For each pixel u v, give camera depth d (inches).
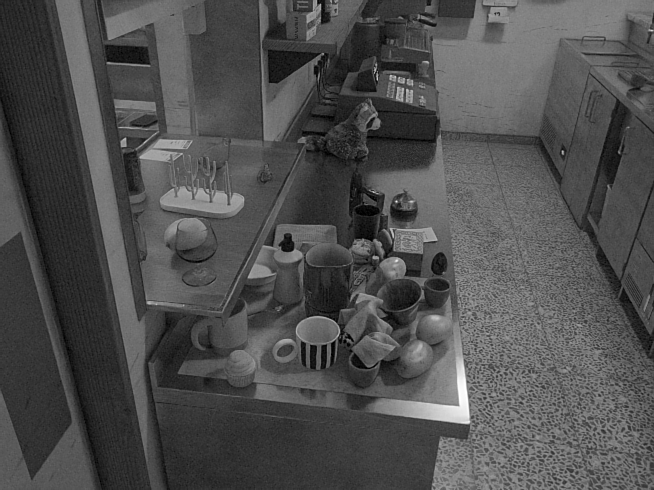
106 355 38.46
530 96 188.57
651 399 93.79
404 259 58.90
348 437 44.00
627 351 103.93
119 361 38.64
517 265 128.40
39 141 31.20
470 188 163.98
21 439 34.45
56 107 30.08
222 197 57.38
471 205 154.38
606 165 134.02
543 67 183.71
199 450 47.05
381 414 42.36
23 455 34.85
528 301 116.50
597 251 132.10
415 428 42.60
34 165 31.98
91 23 31.91
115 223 36.91
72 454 40.51
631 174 115.20
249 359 44.12
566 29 177.52
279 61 73.75
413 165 84.26
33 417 35.42
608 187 133.65
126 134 101.82
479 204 155.03
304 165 83.24
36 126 30.78
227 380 44.91
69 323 37.48
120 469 44.21
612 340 106.50
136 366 42.08
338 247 51.16
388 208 71.78
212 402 44.13
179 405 44.78
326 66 119.58
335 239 63.46
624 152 119.75
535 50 181.57
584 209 141.00
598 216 138.15
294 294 52.85
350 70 123.30
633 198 113.19
